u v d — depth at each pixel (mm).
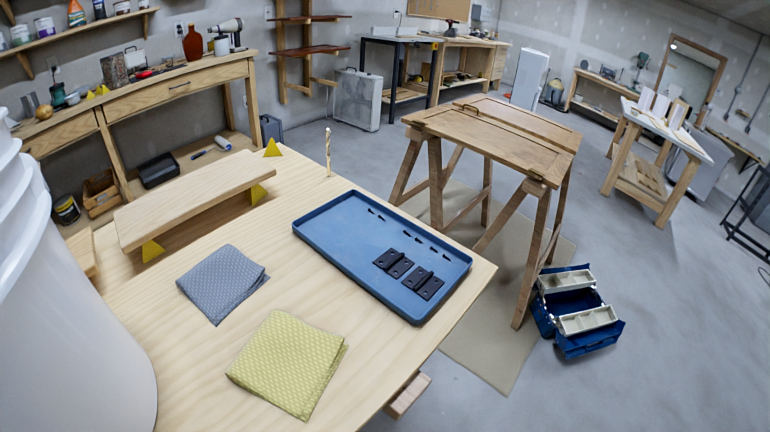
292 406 313
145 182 1465
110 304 377
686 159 2418
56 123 821
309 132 2691
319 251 515
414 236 570
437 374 1066
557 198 2119
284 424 297
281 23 1989
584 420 859
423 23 3337
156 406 271
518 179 2284
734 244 1855
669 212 1816
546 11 4013
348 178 2098
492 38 4017
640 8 2830
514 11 4415
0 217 98
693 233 1936
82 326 179
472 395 994
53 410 120
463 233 1722
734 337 1022
